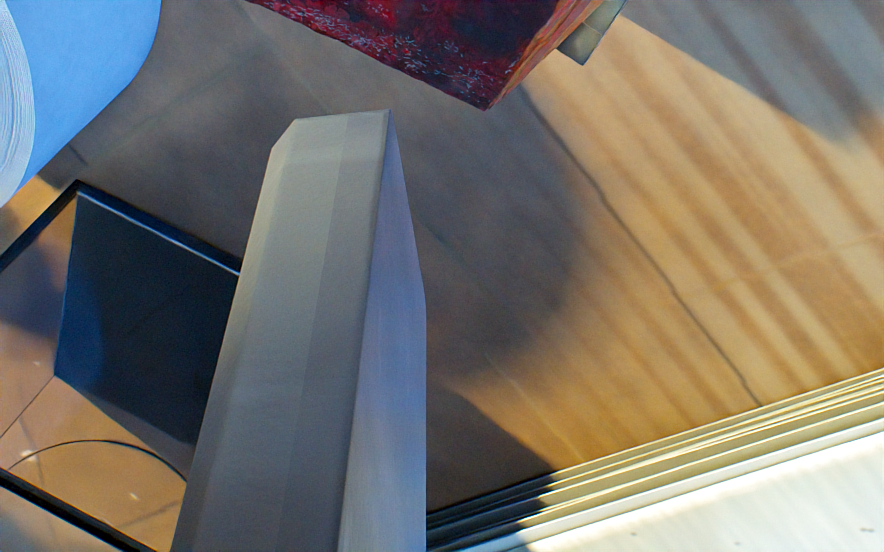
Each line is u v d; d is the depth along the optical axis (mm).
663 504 330
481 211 336
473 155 329
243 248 370
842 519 314
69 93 311
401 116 330
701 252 320
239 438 83
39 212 390
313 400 85
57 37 301
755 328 326
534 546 353
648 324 336
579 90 310
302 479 79
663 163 312
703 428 342
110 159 370
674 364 340
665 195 316
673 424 349
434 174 335
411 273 118
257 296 95
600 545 345
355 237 100
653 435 353
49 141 314
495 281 346
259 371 88
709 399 341
